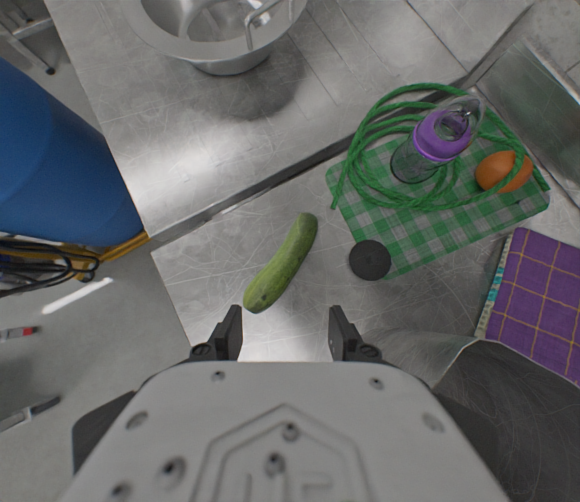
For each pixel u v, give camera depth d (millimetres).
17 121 582
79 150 749
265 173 370
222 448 53
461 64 398
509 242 331
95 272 1234
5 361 1160
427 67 400
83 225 873
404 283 333
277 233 351
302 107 389
